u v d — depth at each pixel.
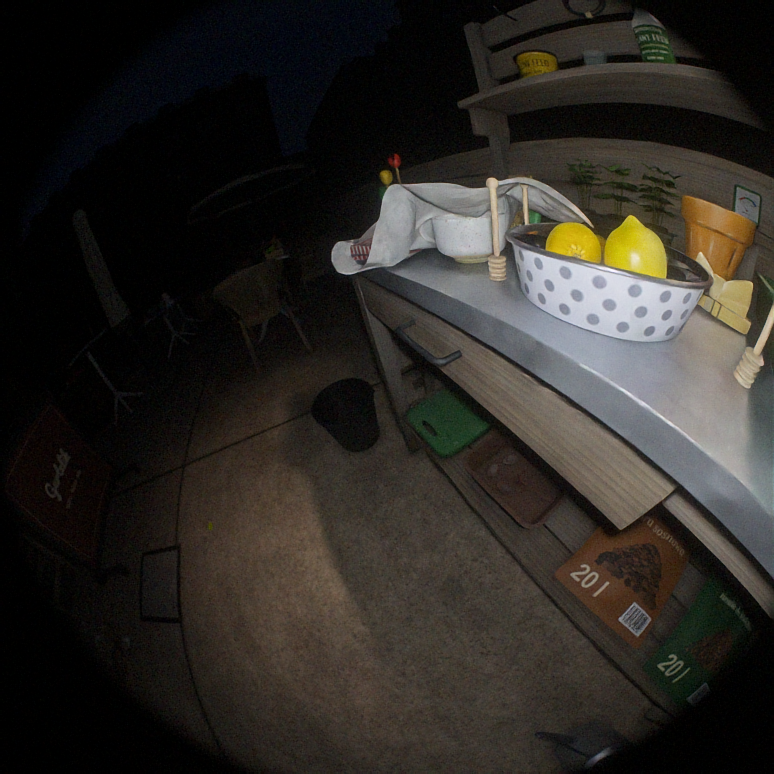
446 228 0.279
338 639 0.533
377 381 1.535
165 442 1.422
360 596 0.661
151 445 1.419
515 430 0.287
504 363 0.253
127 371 3.475
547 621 0.486
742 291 0.102
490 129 0.488
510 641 0.467
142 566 0.624
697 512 0.100
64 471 0.483
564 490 0.585
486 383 0.302
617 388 0.121
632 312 0.130
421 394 1.385
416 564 0.737
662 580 0.278
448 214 0.327
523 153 0.530
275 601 0.635
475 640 0.495
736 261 0.143
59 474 0.428
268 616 0.581
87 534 0.462
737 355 0.103
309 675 0.410
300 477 1.088
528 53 0.209
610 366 0.133
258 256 2.160
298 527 0.890
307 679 0.395
